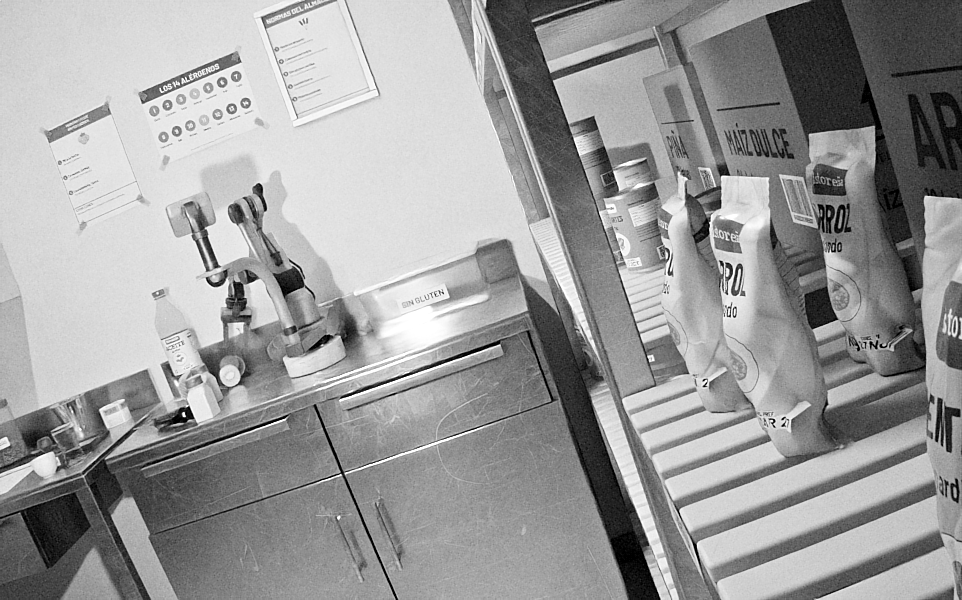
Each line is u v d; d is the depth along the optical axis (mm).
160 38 2425
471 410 2074
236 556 2136
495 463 2096
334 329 2549
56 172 2487
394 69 2448
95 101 2453
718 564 486
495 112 2378
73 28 2415
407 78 2453
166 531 2125
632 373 814
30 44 2421
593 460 2645
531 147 782
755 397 580
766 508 533
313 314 2196
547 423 2080
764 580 451
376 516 2073
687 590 852
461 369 2023
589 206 788
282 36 2425
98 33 2419
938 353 270
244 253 2534
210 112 2461
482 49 1145
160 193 2502
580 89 2461
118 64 2436
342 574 2144
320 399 2036
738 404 687
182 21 2418
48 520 2151
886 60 682
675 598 1238
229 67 2441
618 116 2474
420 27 2429
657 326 1013
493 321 2013
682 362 1736
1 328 2567
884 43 674
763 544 486
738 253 568
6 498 2026
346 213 2516
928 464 495
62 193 2498
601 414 2096
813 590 435
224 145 2480
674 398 779
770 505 533
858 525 483
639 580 2558
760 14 1712
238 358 2478
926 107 643
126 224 2516
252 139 2478
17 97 2447
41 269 2537
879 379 639
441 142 2484
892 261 620
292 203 2510
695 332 688
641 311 1091
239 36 2428
